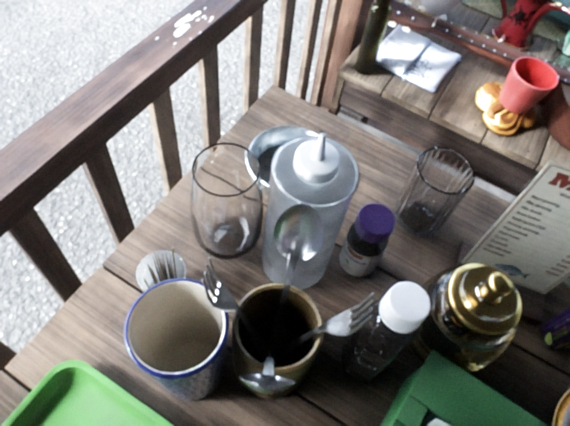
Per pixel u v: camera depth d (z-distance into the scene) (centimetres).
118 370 47.3
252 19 82.8
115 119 59.6
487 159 118.3
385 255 57.1
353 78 122.4
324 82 140.3
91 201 143.6
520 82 105.0
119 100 58.9
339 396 47.8
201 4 70.9
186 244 55.6
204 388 42.3
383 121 127.7
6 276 128.4
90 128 56.4
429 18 123.4
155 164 153.3
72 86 168.8
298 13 203.6
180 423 45.2
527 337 53.0
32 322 122.3
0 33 180.8
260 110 68.3
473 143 117.2
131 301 51.3
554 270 50.4
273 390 30.6
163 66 63.1
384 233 47.0
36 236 60.5
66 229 137.7
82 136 55.7
